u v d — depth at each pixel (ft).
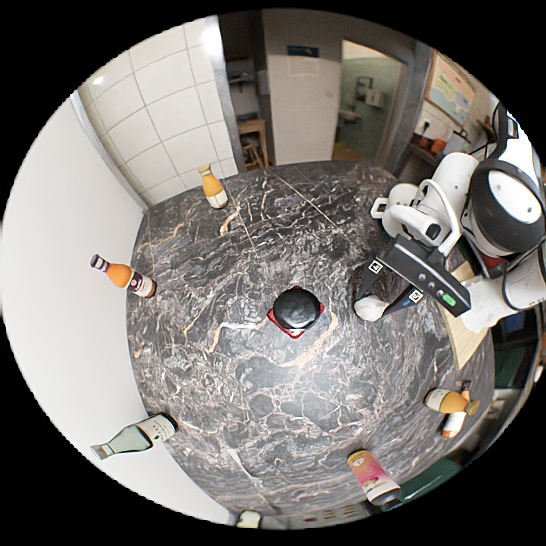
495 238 0.171
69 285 0.434
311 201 1.439
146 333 0.924
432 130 1.354
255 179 1.663
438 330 0.825
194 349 0.889
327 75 1.874
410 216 0.478
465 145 0.785
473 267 2.535
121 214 1.135
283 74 1.864
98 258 0.549
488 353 0.538
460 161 0.277
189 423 0.606
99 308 0.694
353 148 7.540
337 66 1.441
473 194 0.208
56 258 0.324
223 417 0.663
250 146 4.698
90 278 0.666
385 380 0.731
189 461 0.365
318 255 1.168
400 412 0.576
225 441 0.554
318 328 0.939
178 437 0.510
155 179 1.679
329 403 0.705
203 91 0.779
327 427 0.612
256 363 0.854
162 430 0.418
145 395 0.668
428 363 0.722
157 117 0.844
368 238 1.225
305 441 0.563
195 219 1.416
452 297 0.324
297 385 0.780
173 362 0.836
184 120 1.072
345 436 0.553
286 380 0.798
